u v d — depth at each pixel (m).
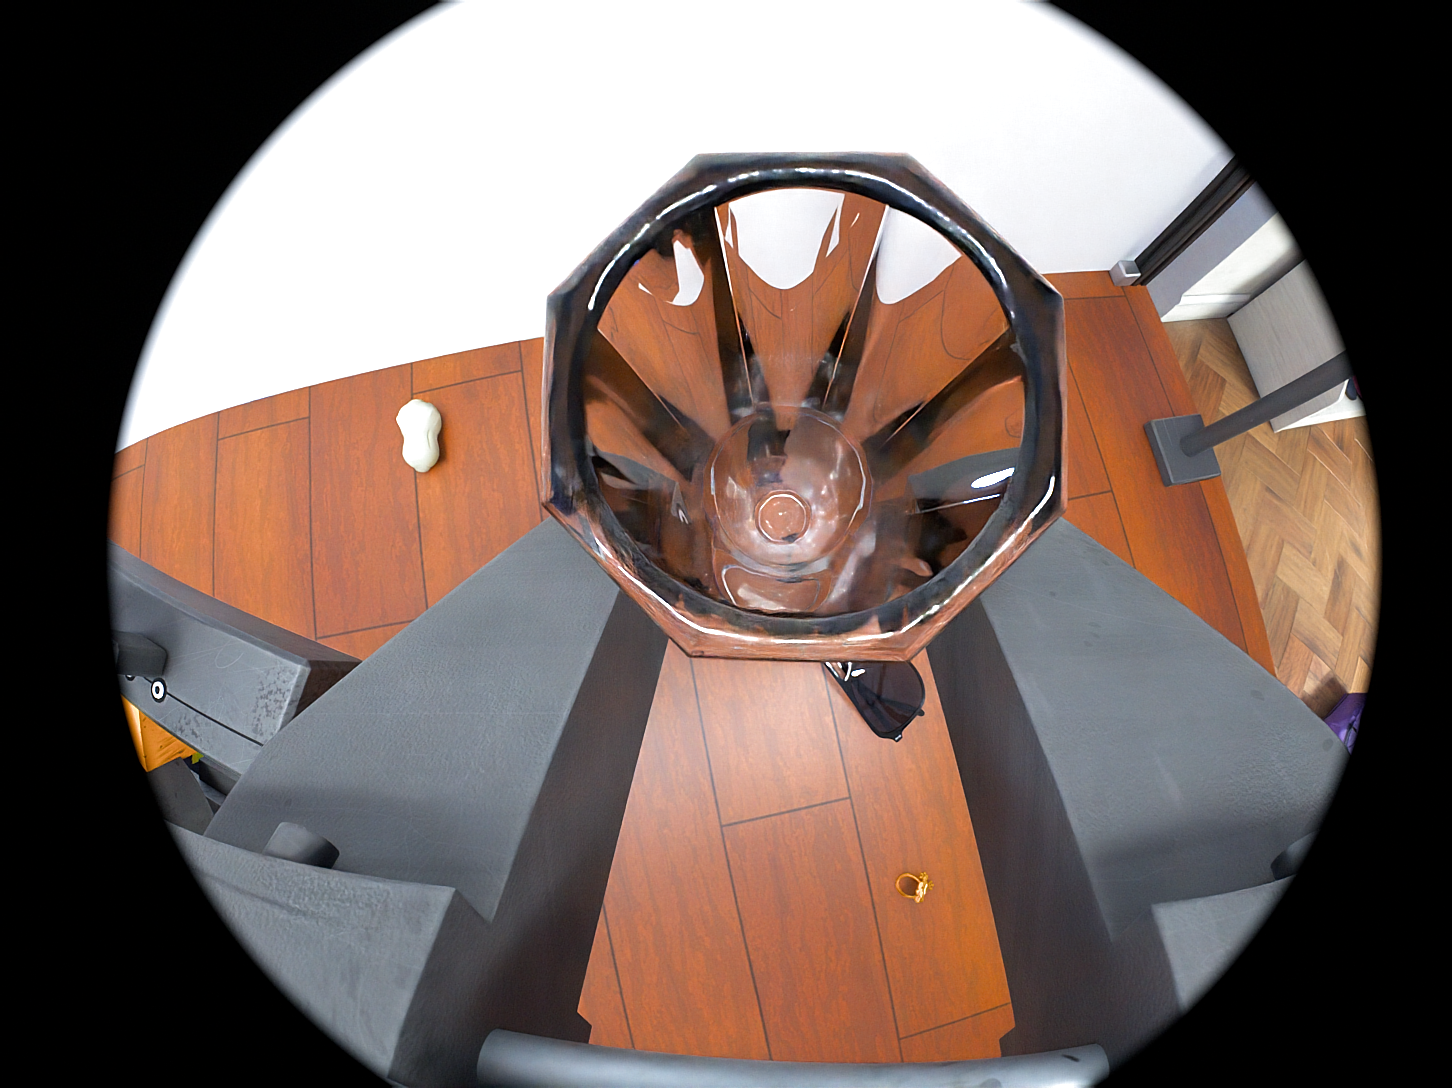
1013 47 0.253
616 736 0.070
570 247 0.355
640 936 0.364
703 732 0.393
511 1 0.192
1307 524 1.339
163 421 0.400
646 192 0.323
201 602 0.119
